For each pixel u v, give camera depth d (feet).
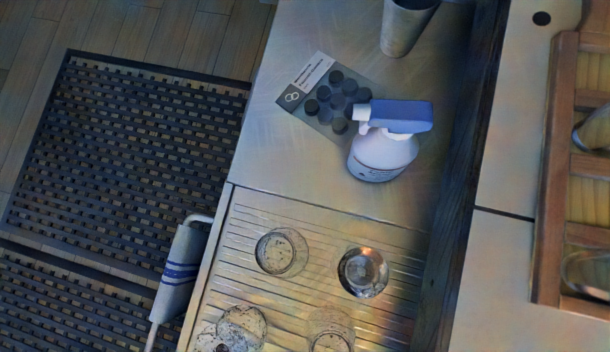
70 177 5.658
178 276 2.432
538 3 1.584
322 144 2.385
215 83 5.575
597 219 1.362
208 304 2.313
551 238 1.328
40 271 5.429
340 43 2.509
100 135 5.721
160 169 5.430
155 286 5.118
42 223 5.617
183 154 5.418
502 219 1.434
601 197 1.374
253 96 2.537
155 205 5.332
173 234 5.191
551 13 1.565
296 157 2.397
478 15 1.887
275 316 2.217
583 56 1.488
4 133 6.079
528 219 1.422
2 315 5.378
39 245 5.549
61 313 5.231
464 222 1.453
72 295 5.259
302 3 2.622
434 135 2.278
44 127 5.970
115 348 4.998
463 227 1.450
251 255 2.316
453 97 2.306
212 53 5.726
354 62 2.464
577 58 1.491
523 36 1.565
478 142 1.506
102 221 5.422
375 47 2.461
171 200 5.303
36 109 6.070
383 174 2.012
